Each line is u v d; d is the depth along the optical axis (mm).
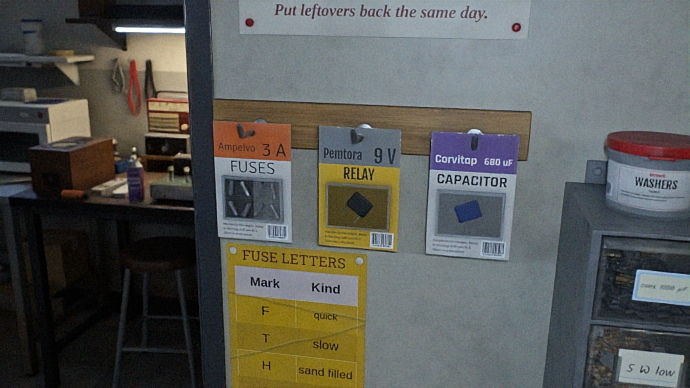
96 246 2989
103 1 2543
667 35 601
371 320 738
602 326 625
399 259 712
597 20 609
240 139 664
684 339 585
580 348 529
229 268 754
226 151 671
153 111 2654
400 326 733
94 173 2399
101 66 2824
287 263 738
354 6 647
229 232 697
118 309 3148
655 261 626
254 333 771
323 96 679
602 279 586
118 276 3097
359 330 743
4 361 2693
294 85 682
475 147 590
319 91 679
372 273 722
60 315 2765
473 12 626
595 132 636
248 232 692
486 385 732
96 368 2651
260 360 779
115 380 2447
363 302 732
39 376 2586
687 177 517
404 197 692
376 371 754
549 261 680
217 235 744
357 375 759
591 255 507
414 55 650
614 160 581
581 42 617
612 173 550
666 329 512
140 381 2562
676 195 520
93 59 2812
